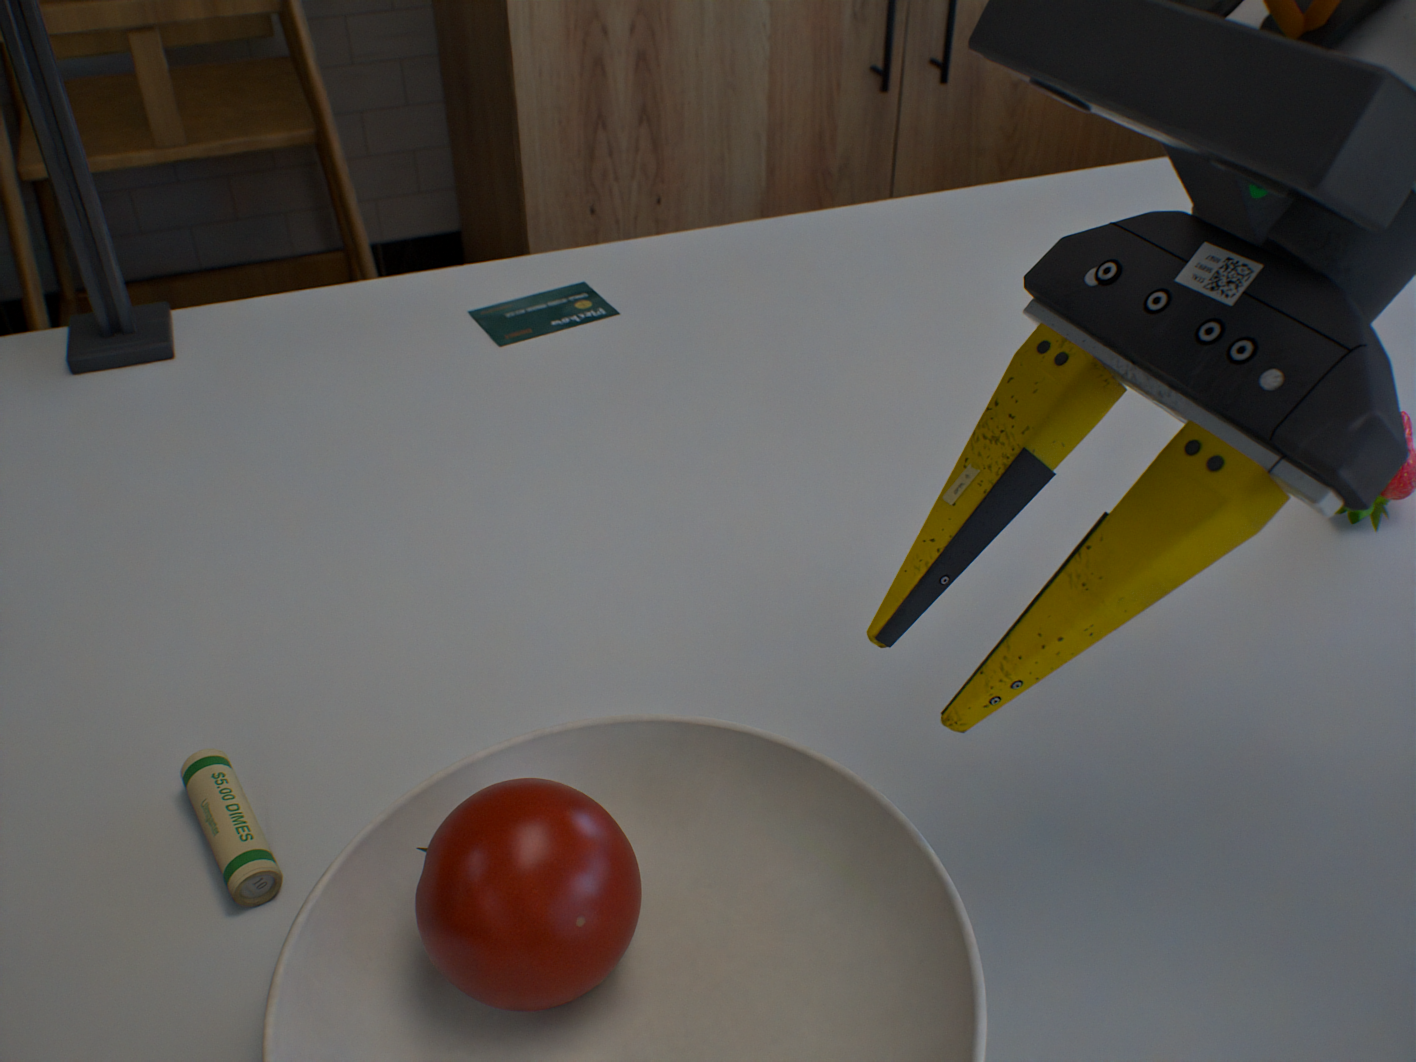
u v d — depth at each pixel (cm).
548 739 48.2
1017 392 38.9
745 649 59.1
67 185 74.3
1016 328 82.9
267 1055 37.5
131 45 151.0
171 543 65.4
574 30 162.3
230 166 209.0
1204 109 28.2
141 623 60.6
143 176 205.2
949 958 41.4
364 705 56.3
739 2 167.9
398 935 44.7
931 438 72.8
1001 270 89.4
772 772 47.9
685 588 62.5
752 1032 43.0
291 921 47.5
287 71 181.5
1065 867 49.4
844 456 71.4
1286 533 65.8
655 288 87.4
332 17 201.6
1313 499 31.9
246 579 63.1
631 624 60.4
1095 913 47.7
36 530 66.2
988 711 36.7
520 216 176.9
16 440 72.8
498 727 55.2
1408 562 64.0
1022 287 87.4
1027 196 99.4
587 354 80.4
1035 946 46.6
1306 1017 44.4
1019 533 65.9
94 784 52.7
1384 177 26.5
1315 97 26.0
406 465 70.8
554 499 68.3
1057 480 69.6
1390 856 49.7
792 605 61.5
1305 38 31.7
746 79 174.4
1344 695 56.6
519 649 59.1
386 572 63.5
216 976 45.7
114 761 53.7
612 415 74.8
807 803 47.3
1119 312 36.8
